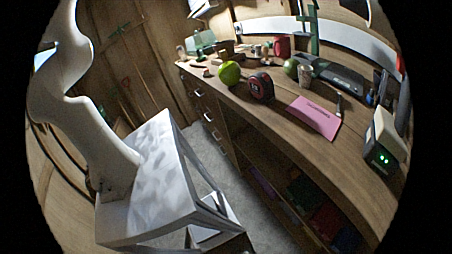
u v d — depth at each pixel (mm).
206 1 668
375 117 81
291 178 472
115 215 176
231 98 352
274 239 613
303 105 242
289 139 201
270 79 258
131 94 1221
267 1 469
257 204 865
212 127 1198
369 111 140
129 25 835
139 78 1241
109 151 204
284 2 397
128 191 224
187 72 793
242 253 607
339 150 142
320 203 332
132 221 165
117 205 197
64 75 82
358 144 123
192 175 1254
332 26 259
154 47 1136
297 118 226
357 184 86
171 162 257
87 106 155
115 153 219
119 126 1120
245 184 1026
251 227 744
